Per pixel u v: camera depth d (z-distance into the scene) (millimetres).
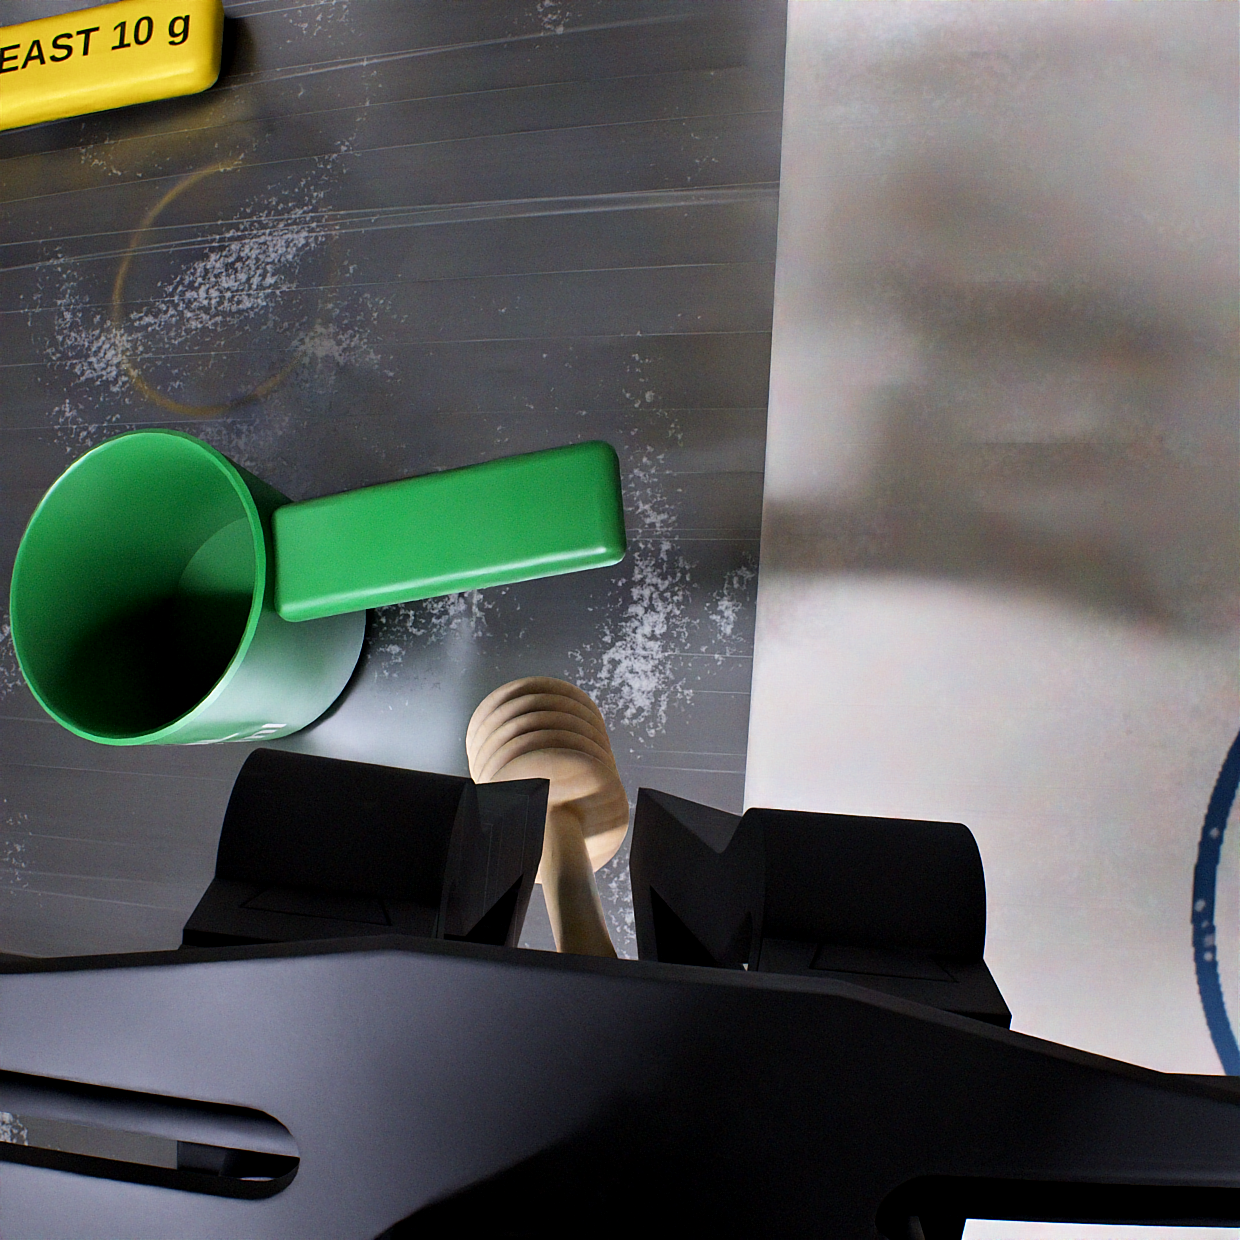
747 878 158
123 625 337
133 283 370
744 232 320
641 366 324
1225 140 278
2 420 378
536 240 335
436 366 339
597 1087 111
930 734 283
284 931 139
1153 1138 112
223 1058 110
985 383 287
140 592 341
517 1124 111
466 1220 113
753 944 152
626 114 332
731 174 322
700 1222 113
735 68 325
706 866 177
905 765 284
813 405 298
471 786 159
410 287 344
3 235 387
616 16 336
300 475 347
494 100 343
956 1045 110
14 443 376
